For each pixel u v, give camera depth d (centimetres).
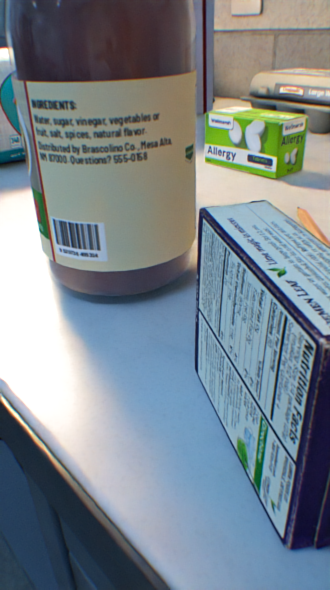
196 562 12.7
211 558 12.8
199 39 70.4
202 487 14.8
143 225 22.1
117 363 20.4
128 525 13.8
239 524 13.7
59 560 34.6
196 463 15.6
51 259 24.3
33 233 33.7
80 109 19.1
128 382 19.3
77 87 18.7
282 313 10.8
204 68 72.7
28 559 84.5
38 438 16.9
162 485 14.9
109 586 26.5
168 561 12.8
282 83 61.5
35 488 31.4
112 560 14.5
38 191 22.5
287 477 11.9
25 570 82.8
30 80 19.8
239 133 44.6
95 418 17.6
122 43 18.2
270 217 15.1
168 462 15.7
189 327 22.7
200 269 16.7
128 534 13.6
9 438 20.0
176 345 21.4
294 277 11.6
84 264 23.0
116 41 18.2
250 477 14.6
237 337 13.9
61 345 21.7
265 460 13.1
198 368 18.9
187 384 19.1
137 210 21.6
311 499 11.6
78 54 18.3
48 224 23.1
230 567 12.6
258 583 12.2
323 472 11.1
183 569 12.6
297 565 12.6
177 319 23.3
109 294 24.1
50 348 21.5
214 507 14.2
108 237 22.1
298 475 11.3
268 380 12.1
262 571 12.5
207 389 18.1
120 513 14.1
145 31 18.4
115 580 15.1
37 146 21.0
